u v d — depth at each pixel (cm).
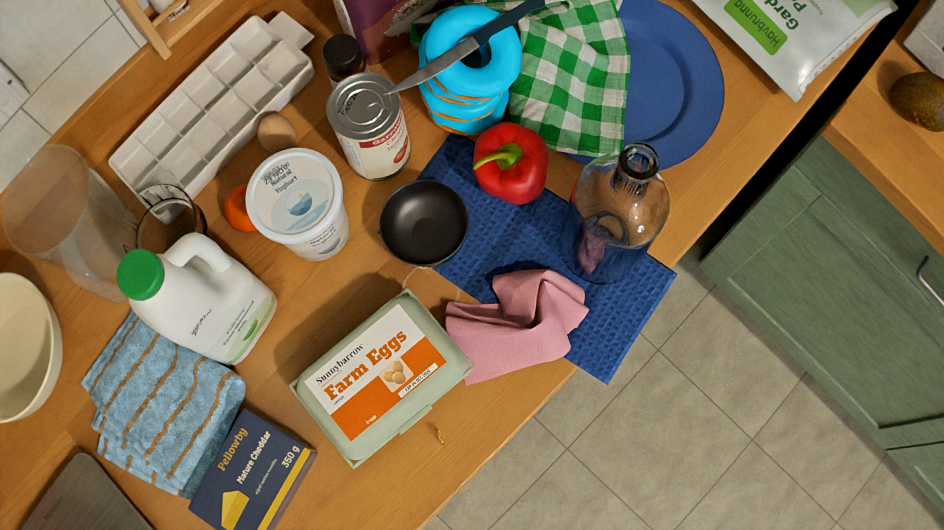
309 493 72.9
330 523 72.1
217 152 82.7
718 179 81.2
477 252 79.0
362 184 81.6
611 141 80.6
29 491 72.5
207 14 84.3
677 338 168.1
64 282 79.2
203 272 66.0
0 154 71.8
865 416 141.6
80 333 77.5
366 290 78.4
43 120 74.7
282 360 76.6
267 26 84.1
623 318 76.9
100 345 77.2
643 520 157.4
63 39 68.9
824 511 156.4
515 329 72.0
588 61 82.6
